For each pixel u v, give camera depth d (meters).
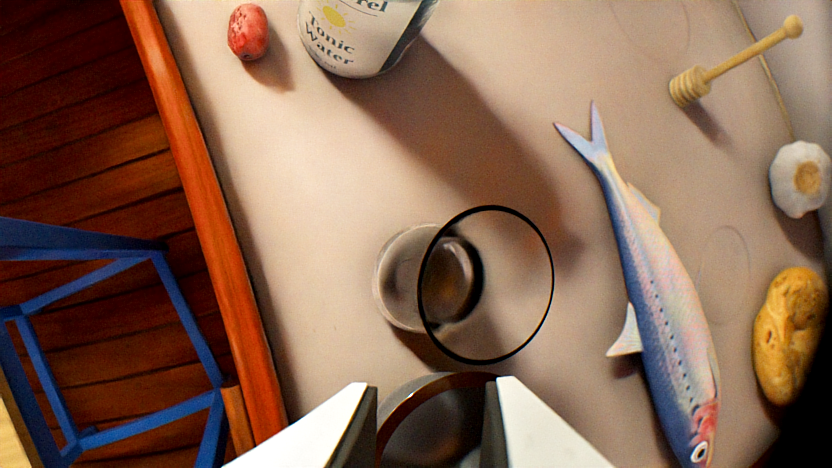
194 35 0.289
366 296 0.209
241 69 0.272
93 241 0.593
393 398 0.162
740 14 0.125
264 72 0.266
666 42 0.159
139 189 1.202
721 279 0.106
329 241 0.226
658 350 0.109
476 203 0.199
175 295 0.966
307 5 0.213
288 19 0.269
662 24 0.162
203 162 0.230
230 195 0.253
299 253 0.230
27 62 1.441
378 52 0.197
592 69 0.183
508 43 0.211
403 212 0.214
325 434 0.054
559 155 0.183
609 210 0.156
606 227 0.159
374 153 0.229
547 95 0.194
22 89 1.426
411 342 0.192
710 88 0.123
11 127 1.401
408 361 0.189
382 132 0.231
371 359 0.198
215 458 0.524
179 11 0.297
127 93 1.293
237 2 0.285
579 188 0.173
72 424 0.958
